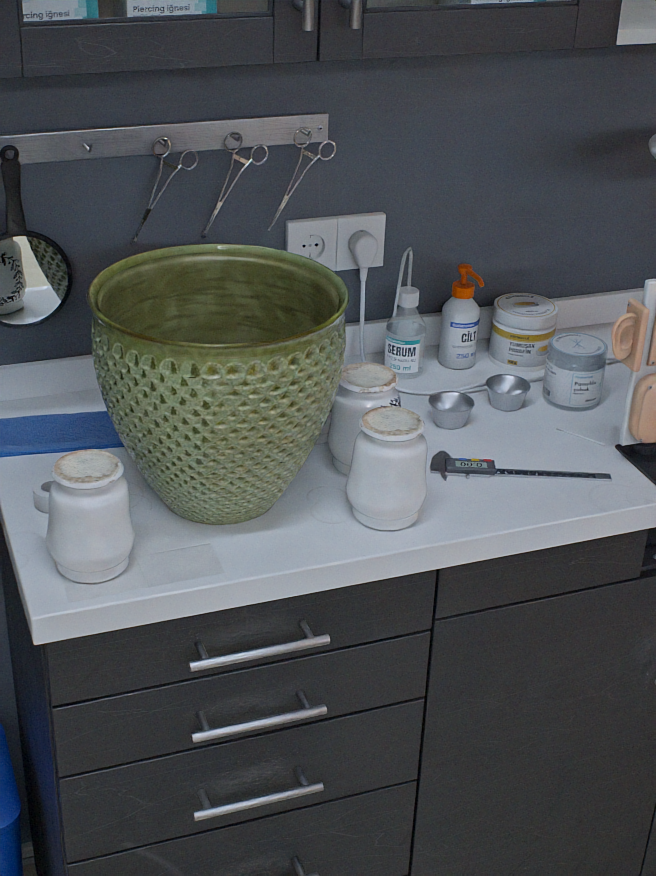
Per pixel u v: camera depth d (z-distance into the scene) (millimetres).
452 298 1916
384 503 1531
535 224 1997
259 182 1805
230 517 1542
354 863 1798
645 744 1899
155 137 1708
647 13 1642
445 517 1592
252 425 1415
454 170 1903
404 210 1906
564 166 1966
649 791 1958
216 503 1508
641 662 1807
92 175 1717
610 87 1928
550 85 1891
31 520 1553
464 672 1692
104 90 1669
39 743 1705
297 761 1663
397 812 1778
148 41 1341
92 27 1315
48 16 1368
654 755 1919
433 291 1991
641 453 1732
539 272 2043
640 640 1784
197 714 1560
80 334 1820
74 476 1398
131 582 1452
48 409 1795
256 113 1755
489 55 1834
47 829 1804
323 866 1779
